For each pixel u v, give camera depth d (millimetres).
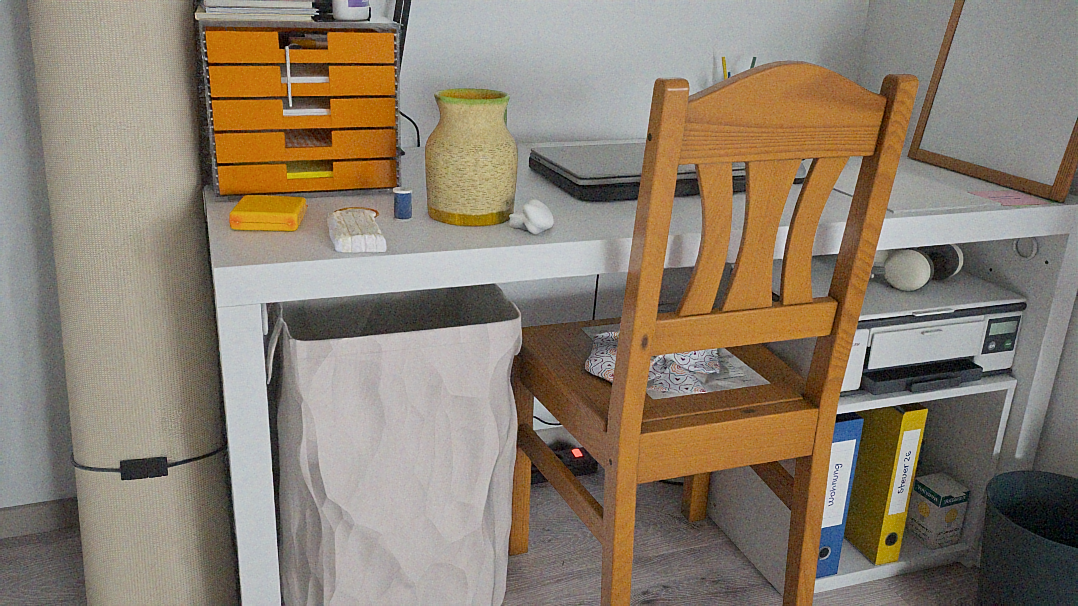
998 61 1679
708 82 1995
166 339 1412
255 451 1203
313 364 1325
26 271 1665
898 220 1432
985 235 1503
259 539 1248
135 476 1418
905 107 1232
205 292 1464
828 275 1726
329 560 1472
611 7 1865
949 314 1599
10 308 1677
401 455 1421
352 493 1411
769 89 1163
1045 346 1641
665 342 1286
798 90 1178
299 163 1467
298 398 1355
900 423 1638
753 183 1224
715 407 1416
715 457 1394
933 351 1607
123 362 1393
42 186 1627
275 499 1950
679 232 1315
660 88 1113
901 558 1763
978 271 1754
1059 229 1554
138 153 1350
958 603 1718
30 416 1754
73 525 1837
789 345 1616
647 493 2021
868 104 1224
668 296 2147
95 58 1312
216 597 1535
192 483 1473
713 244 1246
